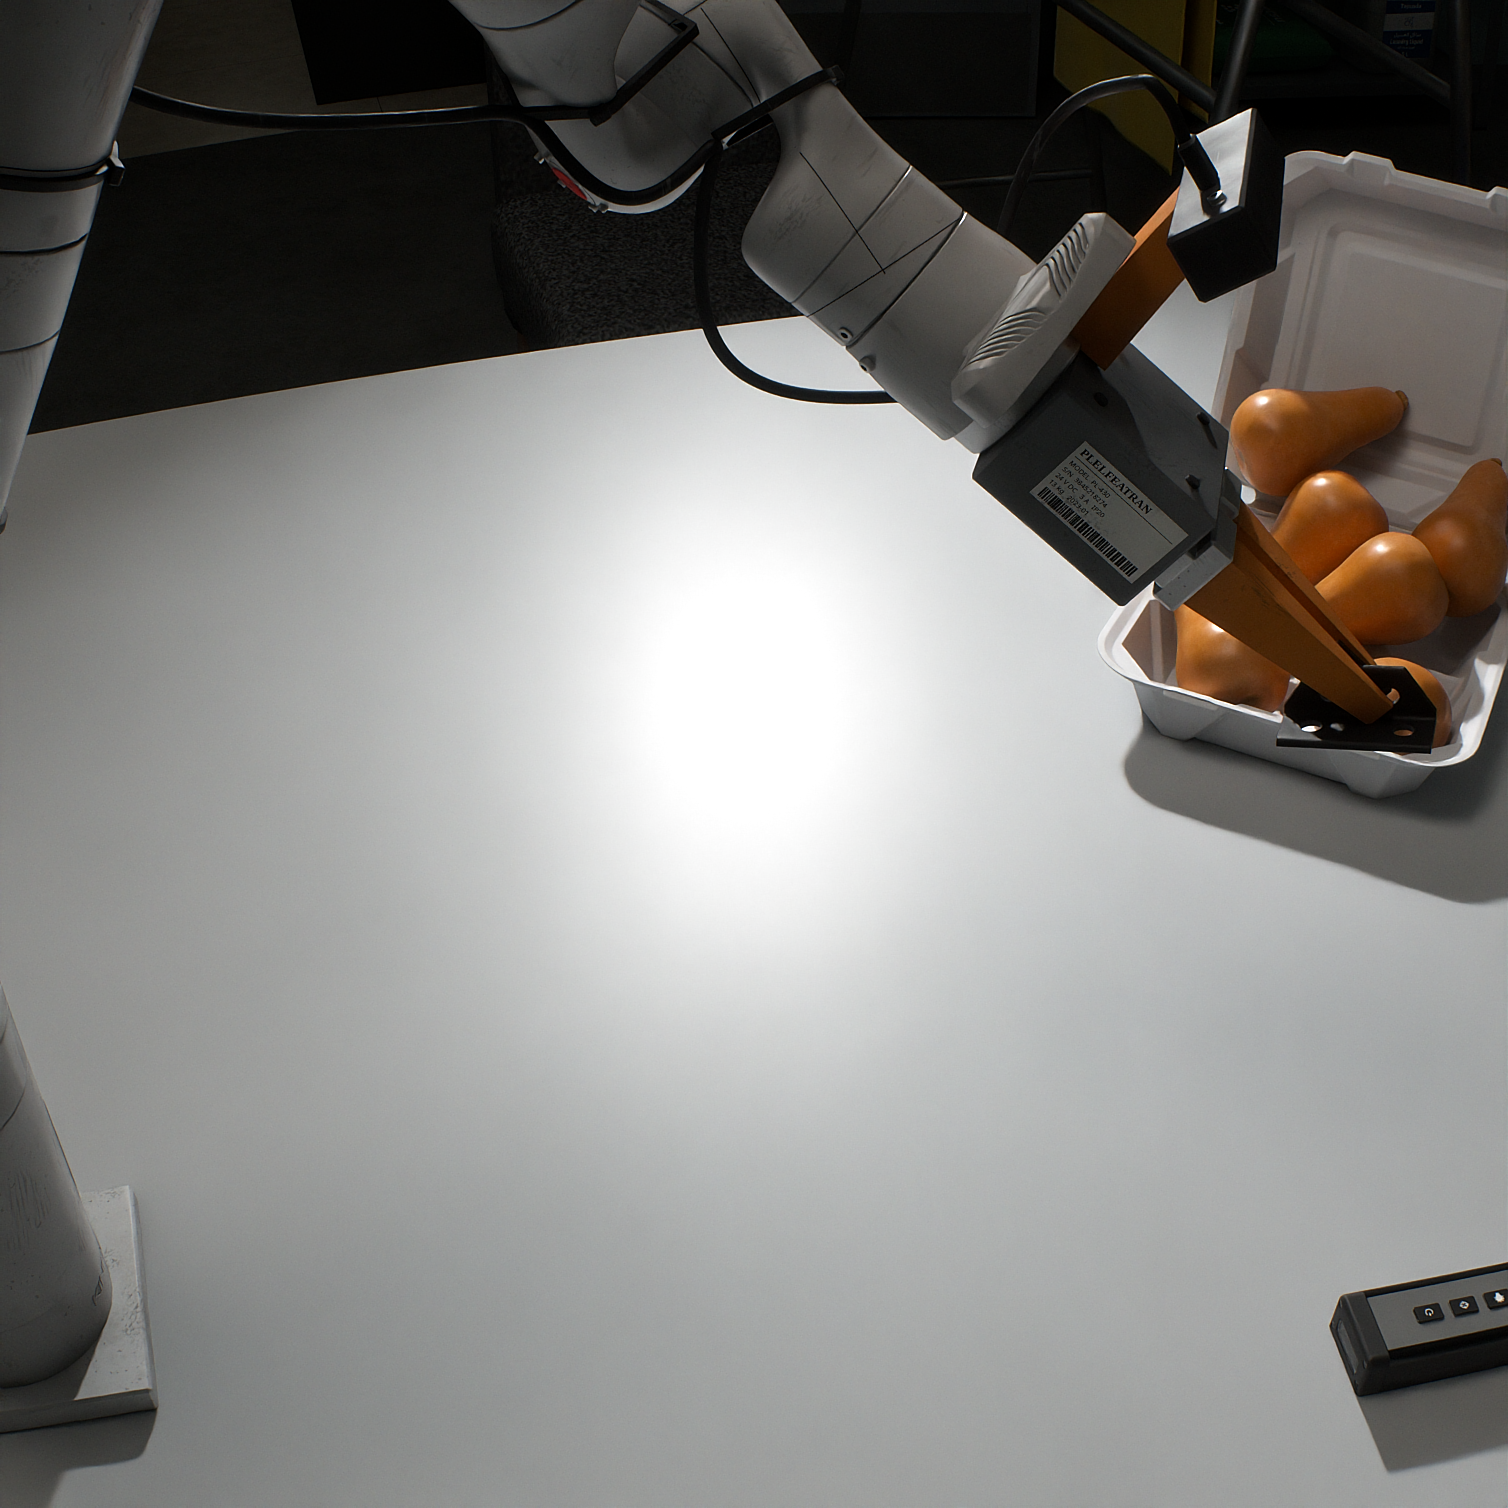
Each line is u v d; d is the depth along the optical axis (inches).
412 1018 37.93
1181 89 77.98
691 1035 37.60
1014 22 150.60
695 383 58.09
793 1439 30.55
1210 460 29.40
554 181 96.08
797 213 27.46
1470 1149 34.97
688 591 49.40
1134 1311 32.42
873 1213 34.20
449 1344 31.97
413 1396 31.13
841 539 51.27
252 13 184.63
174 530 52.01
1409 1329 30.73
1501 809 42.66
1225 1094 36.25
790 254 27.79
